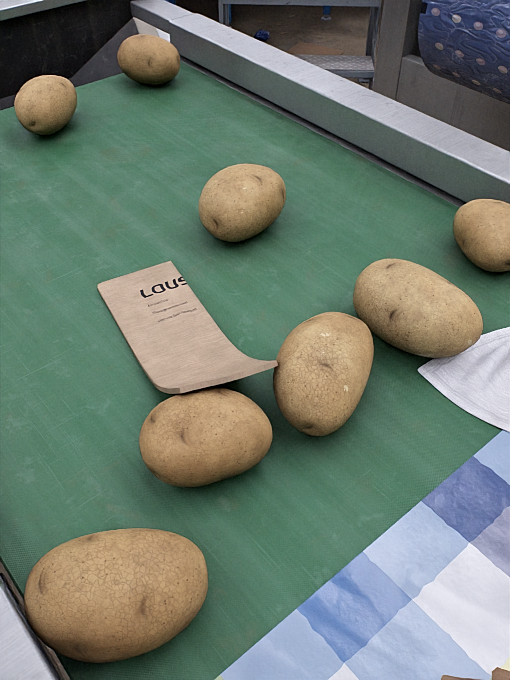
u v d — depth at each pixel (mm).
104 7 1067
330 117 841
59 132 864
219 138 851
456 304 528
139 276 641
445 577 425
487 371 537
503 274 650
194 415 444
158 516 458
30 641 349
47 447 500
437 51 1664
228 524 453
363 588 420
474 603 412
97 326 596
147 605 355
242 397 466
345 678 381
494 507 462
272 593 418
